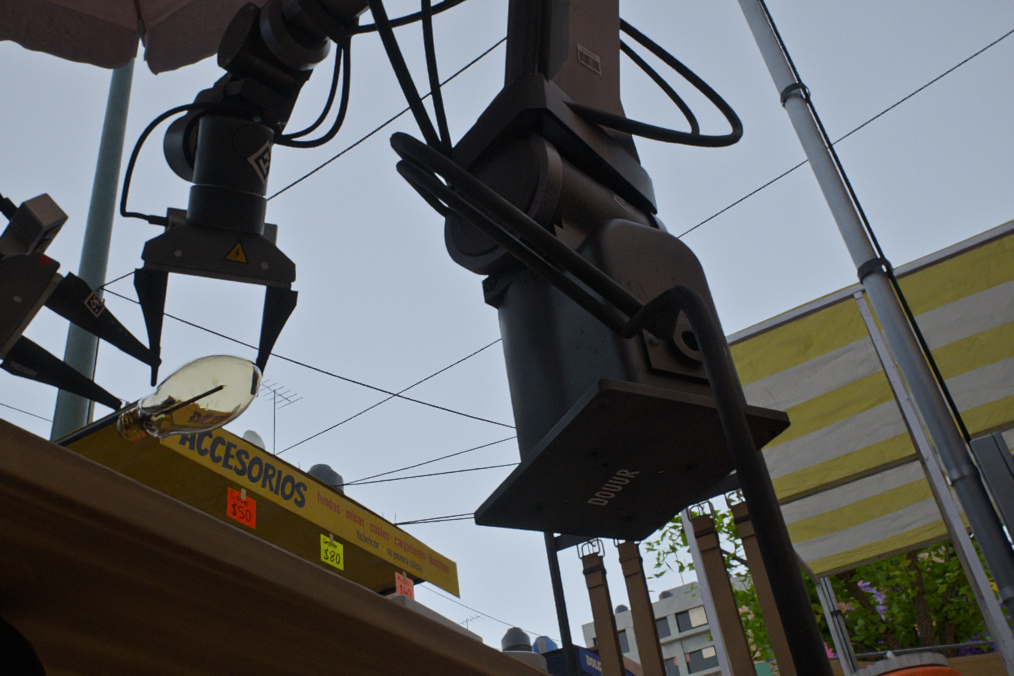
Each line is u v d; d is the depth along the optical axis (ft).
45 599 1.043
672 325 0.923
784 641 5.101
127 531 0.943
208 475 9.464
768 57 6.999
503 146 1.298
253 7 2.372
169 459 9.103
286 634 1.222
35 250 2.346
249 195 2.381
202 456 8.326
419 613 1.372
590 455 1.067
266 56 2.370
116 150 14.630
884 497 13.799
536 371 1.146
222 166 2.351
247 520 8.543
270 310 2.475
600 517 1.203
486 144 1.302
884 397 11.413
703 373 1.041
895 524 14.684
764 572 5.327
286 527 10.628
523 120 1.298
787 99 6.733
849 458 12.681
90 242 13.462
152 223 2.385
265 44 2.333
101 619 1.107
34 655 0.980
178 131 2.502
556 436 1.022
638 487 1.148
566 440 1.032
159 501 0.988
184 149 2.475
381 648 1.311
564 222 1.240
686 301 0.821
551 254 0.961
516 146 1.275
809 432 11.811
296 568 1.151
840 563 15.896
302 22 2.316
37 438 0.879
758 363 10.423
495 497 1.127
